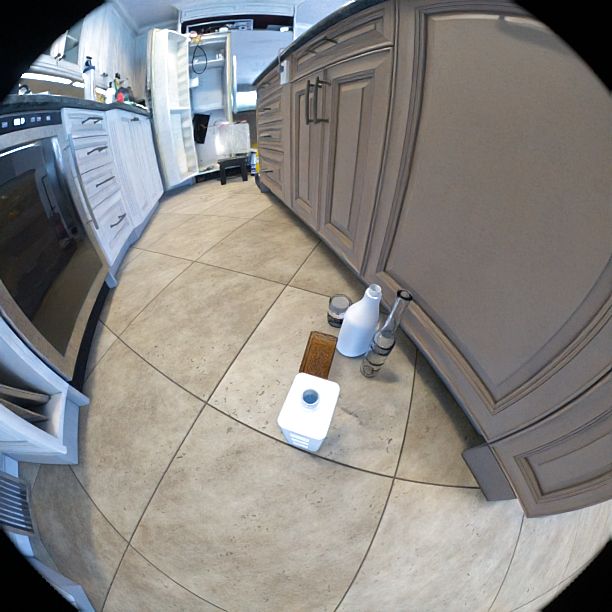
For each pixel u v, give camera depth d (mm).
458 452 363
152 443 360
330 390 302
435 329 400
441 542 219
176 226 1120
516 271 204
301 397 269
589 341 104
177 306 657
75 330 388
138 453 334
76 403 351
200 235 1007
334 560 225
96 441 317
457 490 300
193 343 561
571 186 82
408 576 174
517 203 167
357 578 189
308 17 813
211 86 1388
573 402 122
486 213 220
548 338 170
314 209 756
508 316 233
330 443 403
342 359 545
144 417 398
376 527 273
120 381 451
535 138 94
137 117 666
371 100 301
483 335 286
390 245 461
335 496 325
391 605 120
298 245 917
